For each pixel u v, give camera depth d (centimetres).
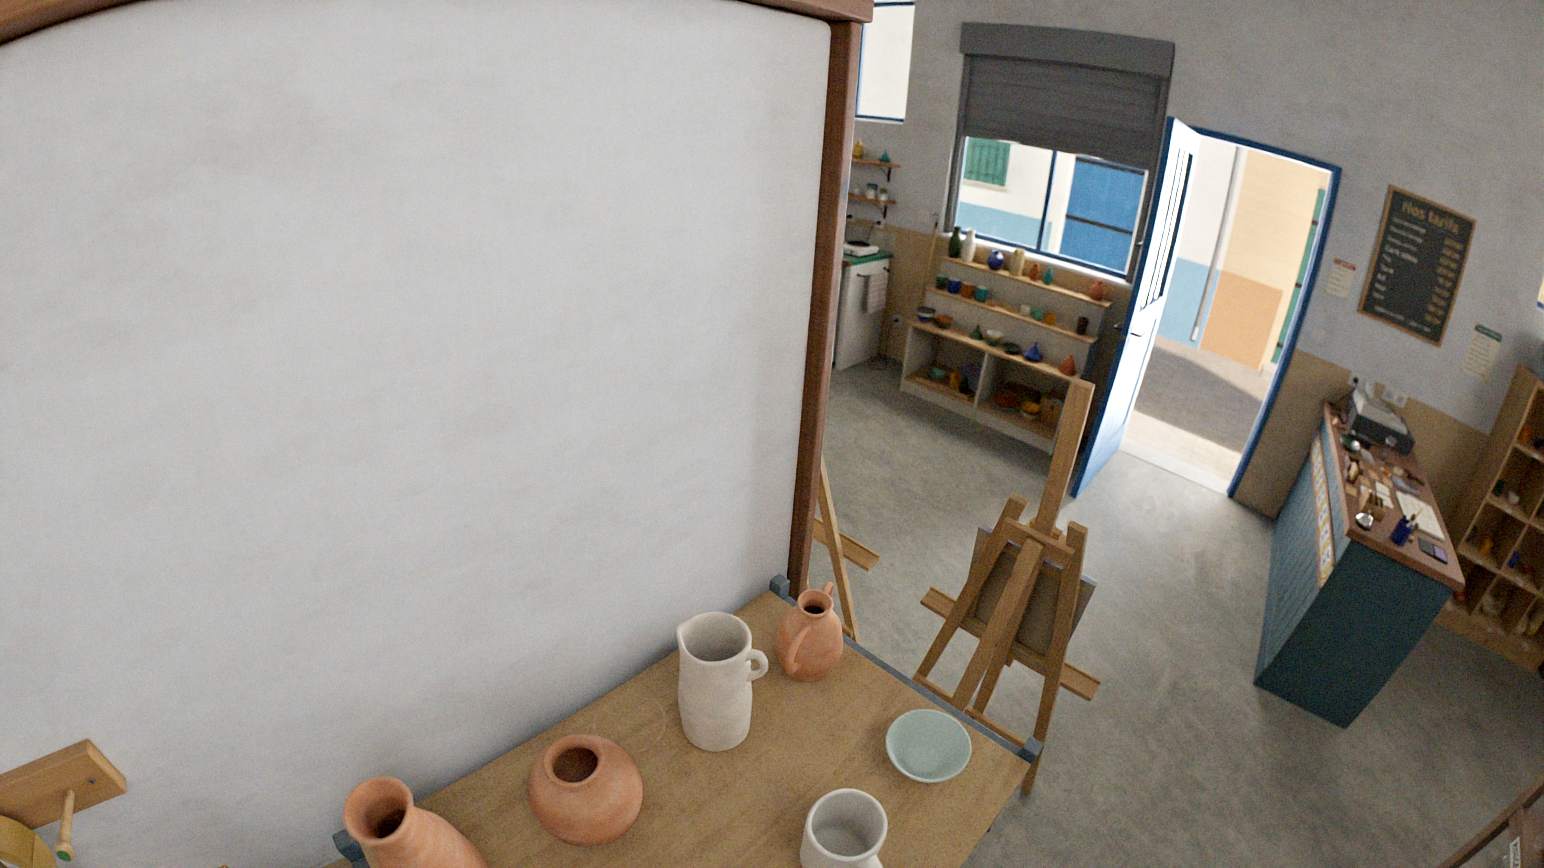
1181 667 213.3
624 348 61.7
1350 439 218.4
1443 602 130.5
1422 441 226.7
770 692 78.1
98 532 26.4
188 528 32.9
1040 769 176.8
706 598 89.3
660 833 58.0
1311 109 230.0
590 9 44.2
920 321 424.4
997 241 419.1
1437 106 171.0
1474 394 195.3
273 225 32.7
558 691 72.0
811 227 76.4
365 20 31.6
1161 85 292.1
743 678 64.4
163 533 31.1
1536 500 152.9
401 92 36.1
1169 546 289.3
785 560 102.8
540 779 52.8
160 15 20.1
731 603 95.1
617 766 55.8
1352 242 236.6
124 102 20.7
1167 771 168.9
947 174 416.5
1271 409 300.2
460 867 39.8
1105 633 234.9
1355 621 161.0
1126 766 173.7
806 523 98.4
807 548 101.8
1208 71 266.2
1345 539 165.7
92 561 26.0
